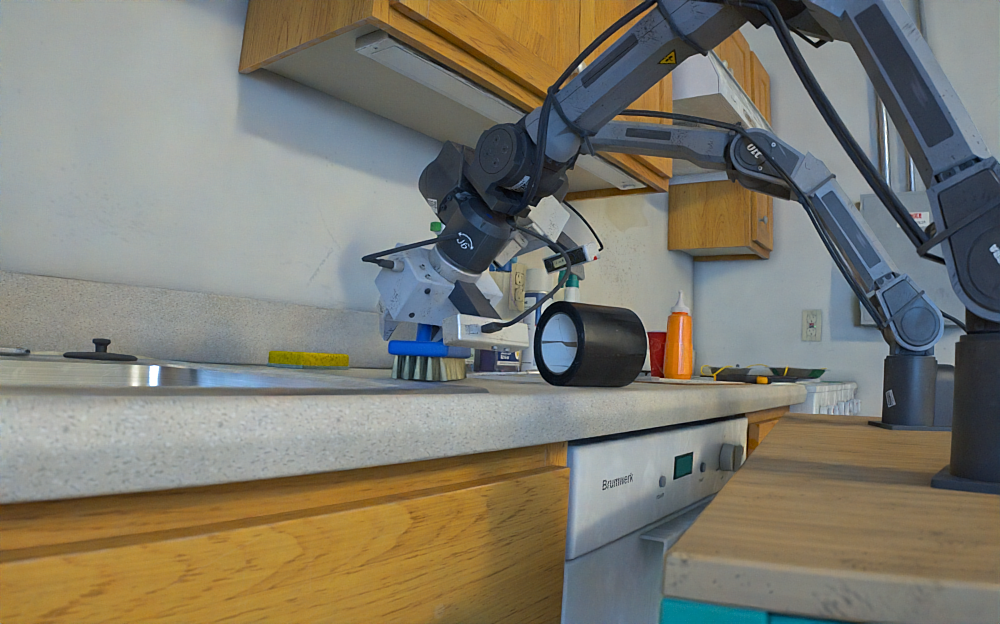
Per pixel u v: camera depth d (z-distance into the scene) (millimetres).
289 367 946
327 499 385
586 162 1411
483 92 1059
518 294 1620
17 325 725
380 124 1246
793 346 2404
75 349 785
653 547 784
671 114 835
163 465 267
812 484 347
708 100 1675
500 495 494
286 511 361
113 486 250
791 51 398
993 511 268
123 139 846
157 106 884
